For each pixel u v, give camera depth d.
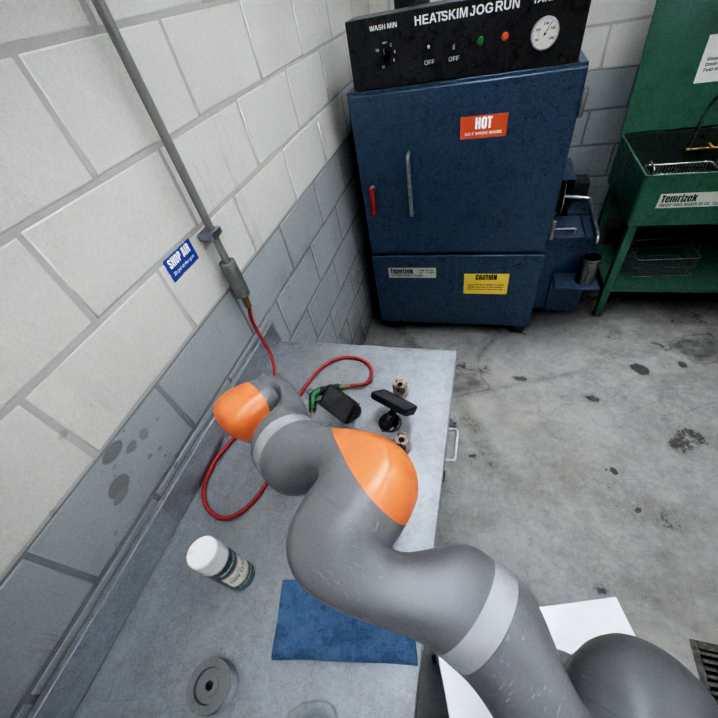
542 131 1.618
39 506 0.688
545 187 1.782
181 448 1.025
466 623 0.417
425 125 1.703
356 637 0.766
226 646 0.800
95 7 0.683
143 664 0.801
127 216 0.812
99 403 0.784
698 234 2.714
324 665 0.752
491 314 2.437
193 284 1.017
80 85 0.698
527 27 1.408
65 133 0.681
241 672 0.765
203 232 1.012
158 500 0.961
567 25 1.380
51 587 0.719
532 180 1.772
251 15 1.165
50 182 0.663
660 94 2.070
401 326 2.760
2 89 0.588
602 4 1.982
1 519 0.632
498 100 1.572
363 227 2.448
